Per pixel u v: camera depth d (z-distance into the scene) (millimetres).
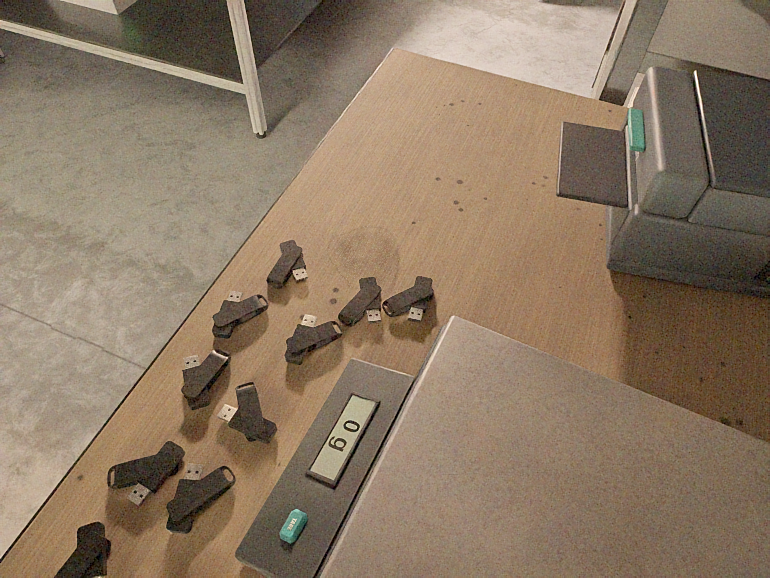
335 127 698
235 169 1958
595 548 377
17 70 2267
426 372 452
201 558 404
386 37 2495
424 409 433
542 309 543
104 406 1424
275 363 500
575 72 2375
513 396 441
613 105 742
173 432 459
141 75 2271
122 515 420
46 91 2190
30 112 2111
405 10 2640
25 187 1876
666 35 756
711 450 420
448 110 725
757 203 466
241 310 520
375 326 526
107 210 1825
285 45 2433
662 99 525
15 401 1425
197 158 1986
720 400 491
